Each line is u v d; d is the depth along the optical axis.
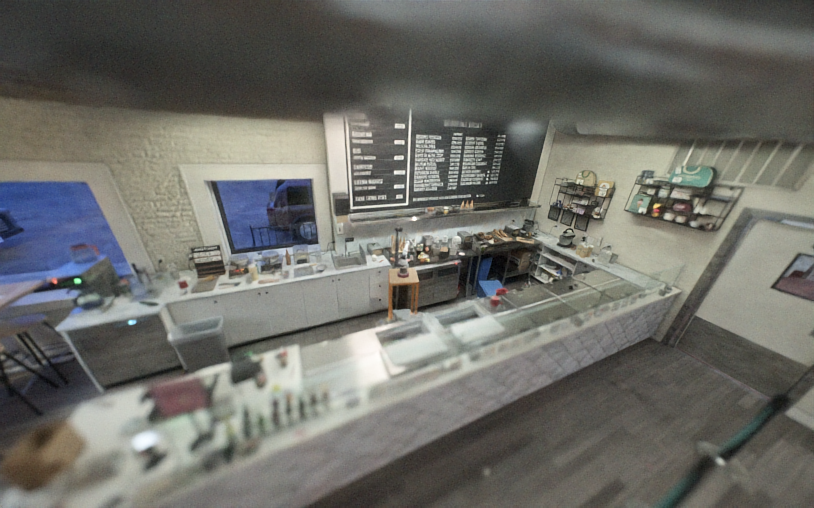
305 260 3.858
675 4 0.657
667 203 3.775
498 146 4.721
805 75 1.055
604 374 3.479
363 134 3.681
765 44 0.866
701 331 3.711
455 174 4.580
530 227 5.593
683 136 1.139
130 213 3.134
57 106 2.625
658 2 0.633
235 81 0.481
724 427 2.968
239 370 2.056
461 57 0.542
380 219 4.043
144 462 1.623
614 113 0.877
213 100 0.482
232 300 3.255
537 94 0.694
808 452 2.832
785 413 3.170
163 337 2.974
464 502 2.223
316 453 1.918
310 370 2.254
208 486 1.618
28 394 2.946
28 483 1.489
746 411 3.163
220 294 3.151
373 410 1.958
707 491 2.435
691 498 2.377
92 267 2.698
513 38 0.547
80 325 2.612
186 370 3.226
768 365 3.260
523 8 0.516
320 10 0.413
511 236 5.194
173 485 1.530
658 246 3.932
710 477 2.532
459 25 0.494
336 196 3.708
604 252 4.622
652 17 0.644
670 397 3.241
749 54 0.860
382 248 4.194
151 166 3.042
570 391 3.220
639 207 3.930
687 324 3.827
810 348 3.004
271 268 3.604
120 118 2.805
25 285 2.913
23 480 1.473
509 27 0.526
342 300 3.927
